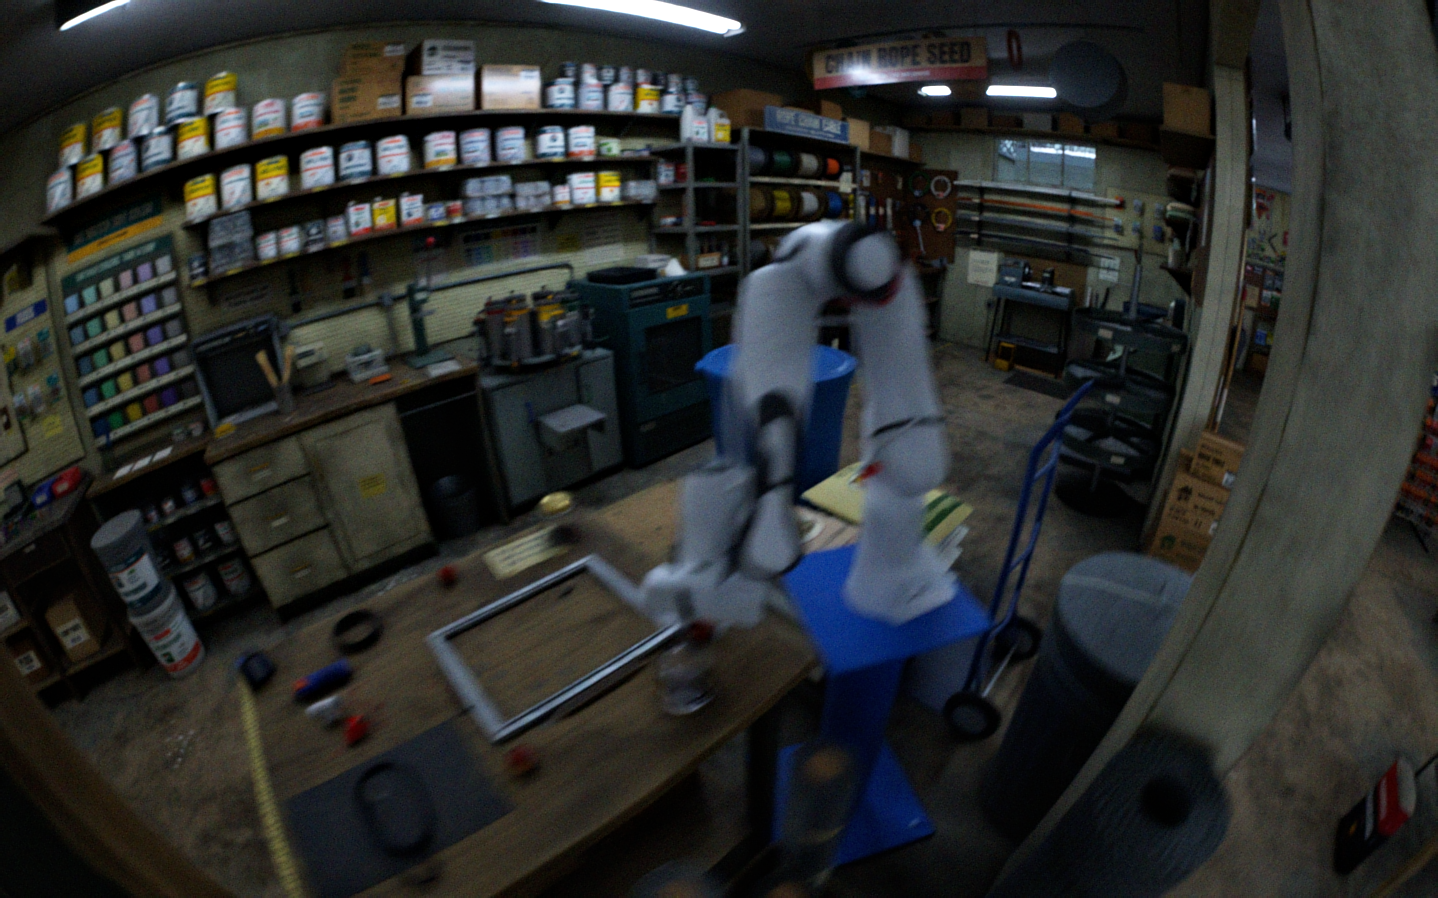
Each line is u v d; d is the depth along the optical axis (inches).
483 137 94.78
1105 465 123.51
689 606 34.25
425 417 110.57
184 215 57.65
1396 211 8.56
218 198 62.30
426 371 91.07
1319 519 14.85
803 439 87.35
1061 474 125.06
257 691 26.19
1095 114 78.05
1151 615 36.35
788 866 25.67
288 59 61.77
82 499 48.35
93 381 48.55
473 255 108.82
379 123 76.64
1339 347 12.76
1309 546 15.39
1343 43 7.20
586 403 116.44
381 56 70.03
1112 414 104.51
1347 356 12.53
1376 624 54.84
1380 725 35.68
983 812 50.22
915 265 218.83
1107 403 94.33
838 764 22.57
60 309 39.46
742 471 31.76
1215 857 34.18
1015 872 26.43
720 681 32.36
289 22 55.15
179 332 62.69
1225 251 67.28
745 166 137.06
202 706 51.82
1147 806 20.59
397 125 82.45
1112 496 110.22
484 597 38.96
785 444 27.41
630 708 30.19
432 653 32.94
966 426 153.43
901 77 93.01
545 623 36.77
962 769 56.39
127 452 58.54
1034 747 42.45
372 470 82.79
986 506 113.04
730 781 57.38
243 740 49.50
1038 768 41.60
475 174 102.41
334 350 91.30
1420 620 48.38
